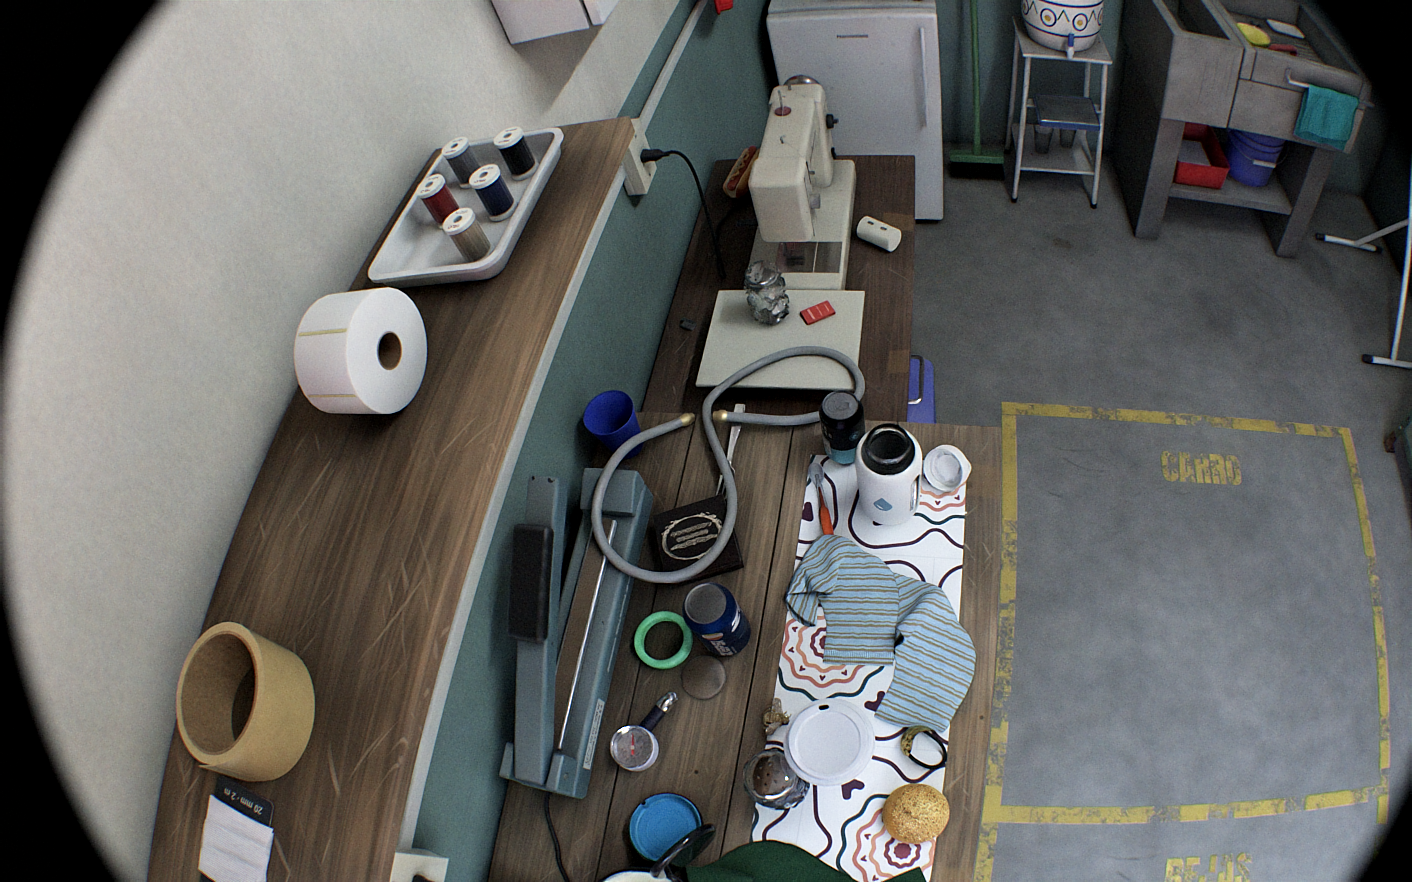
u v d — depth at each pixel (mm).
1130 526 1762
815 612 917
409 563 432
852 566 942
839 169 1416
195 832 361
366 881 333
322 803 361
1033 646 1675
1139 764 1468
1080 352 2049
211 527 461
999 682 1652
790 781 729
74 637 328
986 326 2161
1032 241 2297
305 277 543
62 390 319
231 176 441
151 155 360
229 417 476
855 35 1800
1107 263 2194
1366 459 1655
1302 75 1398
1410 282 1857
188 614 436
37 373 297
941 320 2204
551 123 917
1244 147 1854
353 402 450
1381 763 1246
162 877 345
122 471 376
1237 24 1545
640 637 940
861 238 1379
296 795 366
